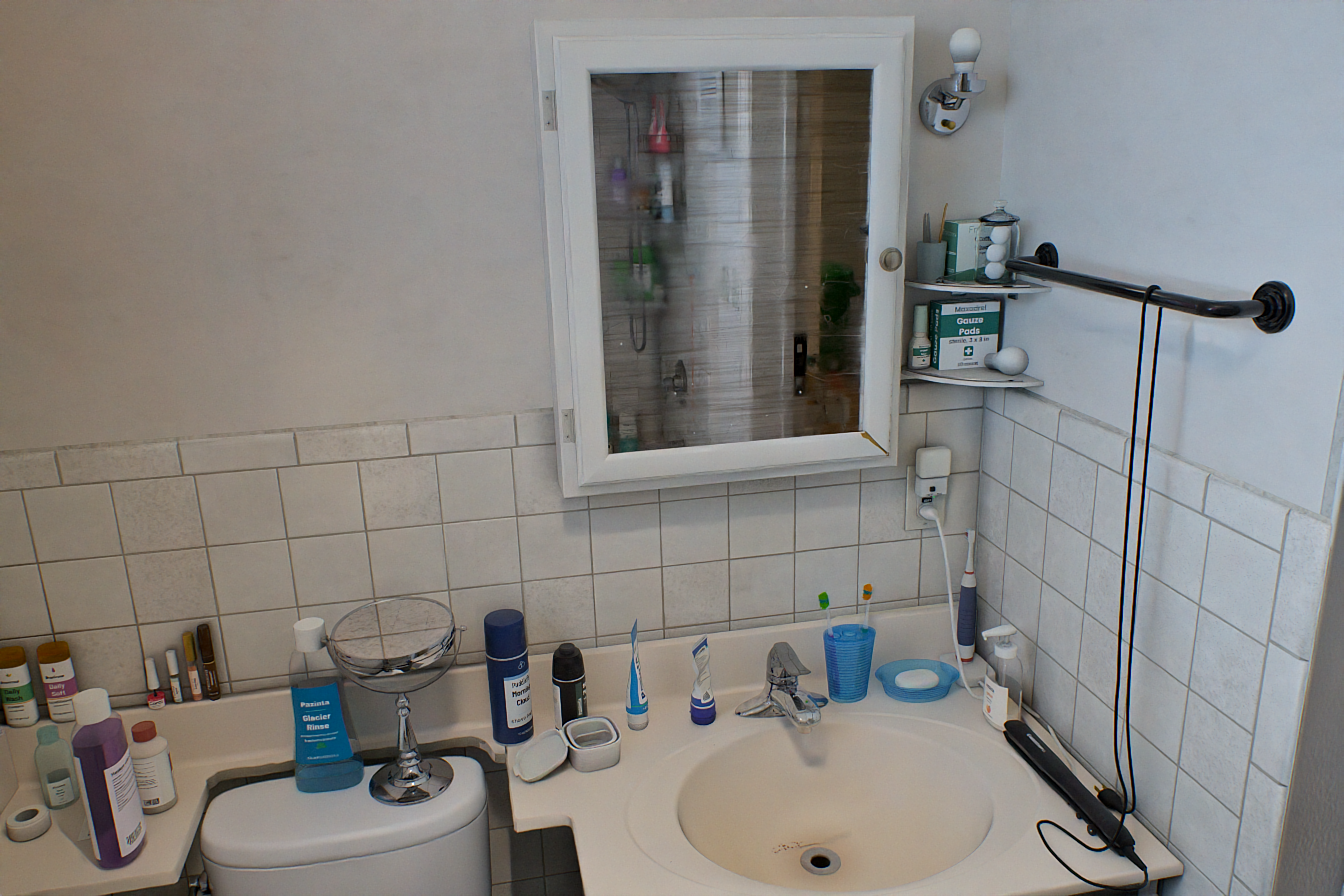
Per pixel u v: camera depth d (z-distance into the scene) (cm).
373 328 148.7
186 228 140.0
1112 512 139.7
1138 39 127.4
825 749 165.0
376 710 162.3
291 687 147.9
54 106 132.8
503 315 152.0
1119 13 130.5
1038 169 151.4
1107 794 141.9
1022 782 148.5
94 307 140.4
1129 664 132.9
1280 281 108.6
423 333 150.4
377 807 149.2
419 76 140.6
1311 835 116.4
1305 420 107.2
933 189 160.1
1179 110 121.4
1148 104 126.7
